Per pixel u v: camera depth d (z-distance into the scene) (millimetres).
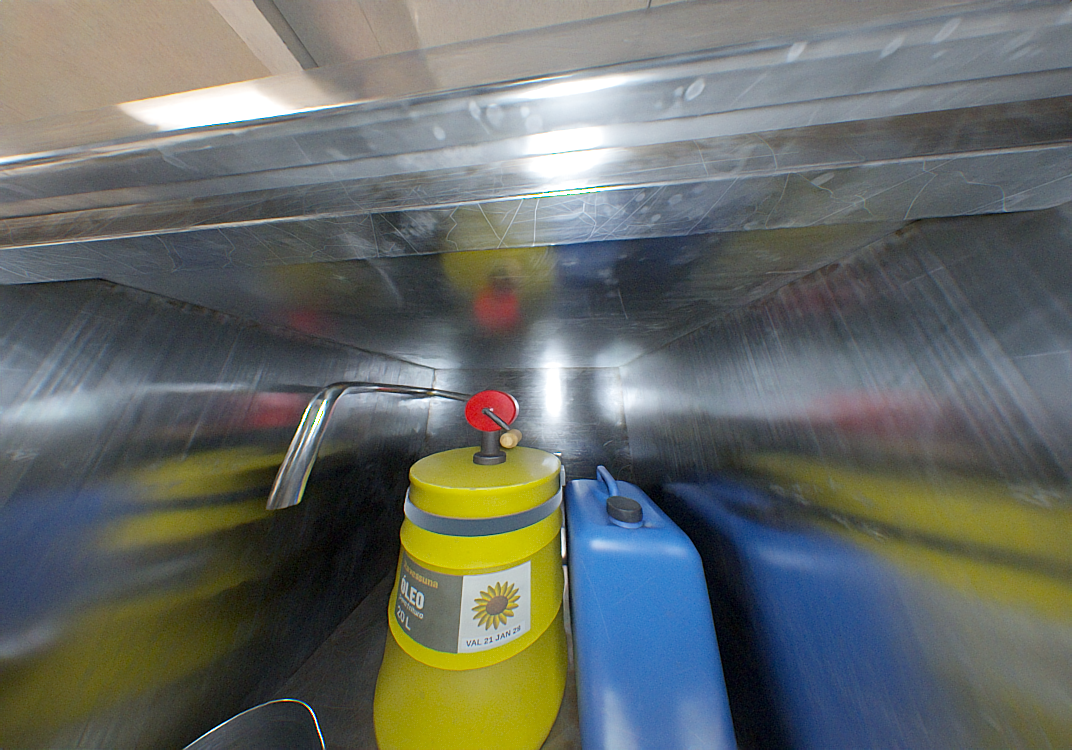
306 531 334
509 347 420
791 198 84
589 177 83
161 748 208
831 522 162
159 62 841
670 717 222
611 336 345
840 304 154
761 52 59
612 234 103
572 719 270
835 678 162
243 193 104
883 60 60
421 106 70
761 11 61
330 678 308
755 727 229
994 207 88
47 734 162
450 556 277
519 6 718
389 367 514
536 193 84
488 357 521
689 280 183
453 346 415
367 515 443
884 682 137
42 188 97
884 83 64
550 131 76
